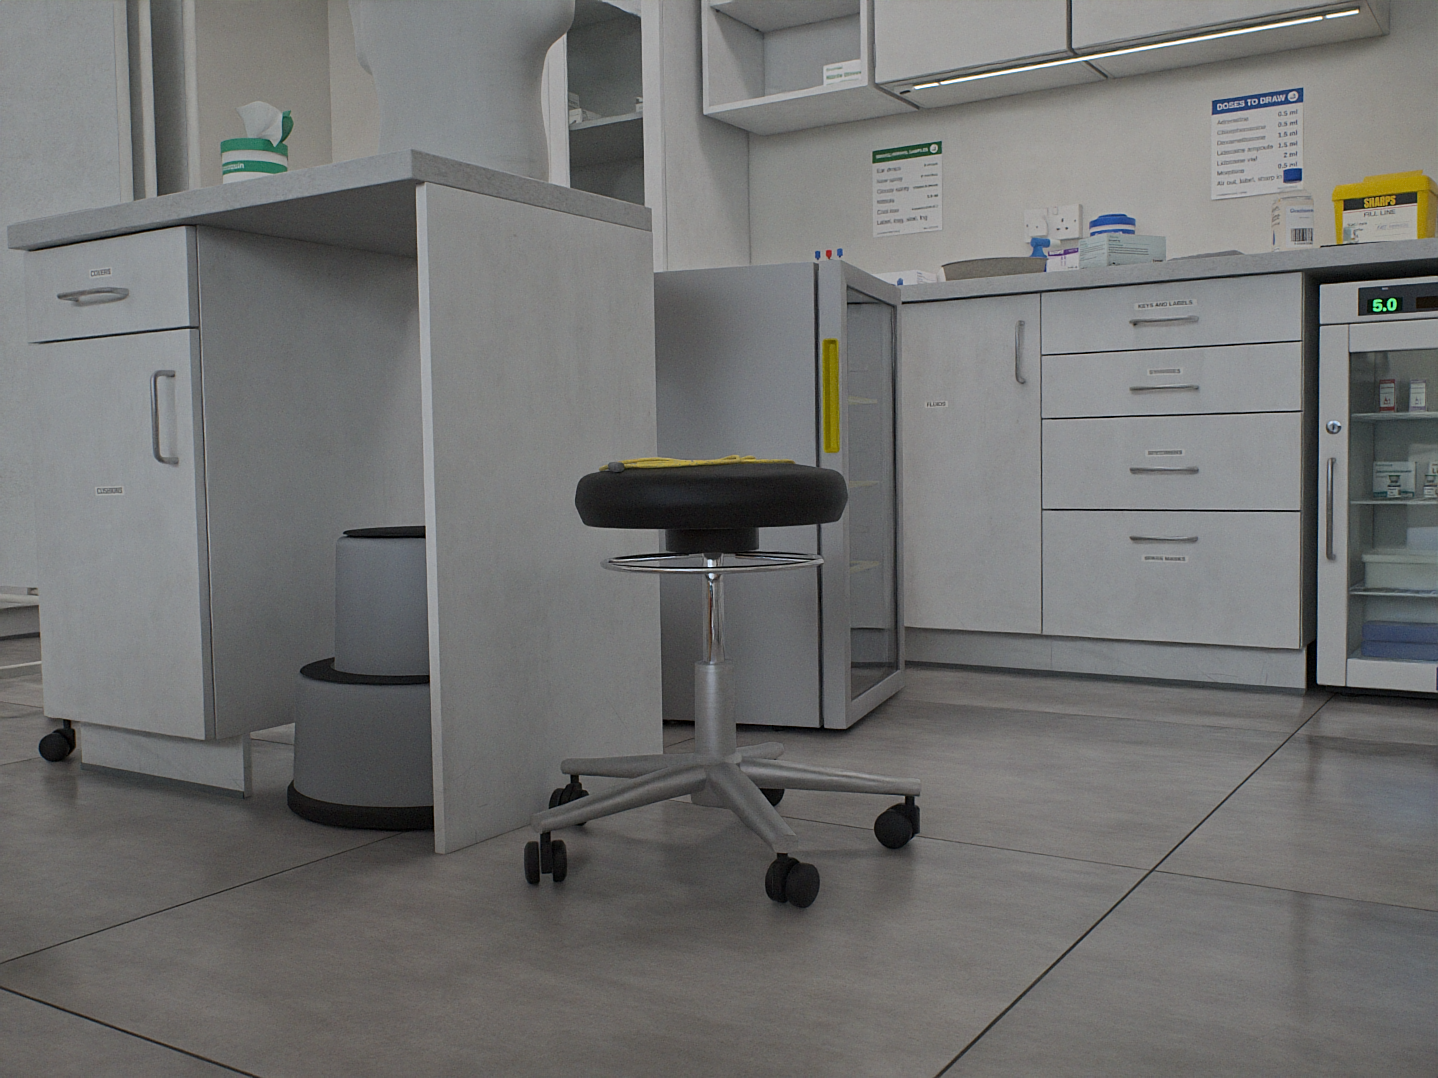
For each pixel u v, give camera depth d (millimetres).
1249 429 2796
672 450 2556
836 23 3858
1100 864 1684
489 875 1682
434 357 1744
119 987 1338
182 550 2032
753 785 1670
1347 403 2682
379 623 1948
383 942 1453
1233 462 2817
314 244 2185
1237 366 2801
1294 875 1627
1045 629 3053
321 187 1792
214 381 2031
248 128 2488
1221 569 2842
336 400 2229
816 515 1645
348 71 4933
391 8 2016
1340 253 2662
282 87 4807
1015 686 2982
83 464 2154
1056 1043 1176
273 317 2120
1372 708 2658
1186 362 2856
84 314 2130
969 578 3144
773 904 1555
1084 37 3182
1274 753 2286
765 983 1322
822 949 1410
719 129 3918
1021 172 3613
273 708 2132
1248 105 3297
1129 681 3021
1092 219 3519
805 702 2495
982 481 3113
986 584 3123
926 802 2000
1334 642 2718
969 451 3126
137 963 1402
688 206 3791
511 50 2000
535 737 1924
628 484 1614
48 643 2234
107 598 2140
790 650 2499
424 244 1733
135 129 2528
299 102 4871
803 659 2491
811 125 3902
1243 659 2891
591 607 2026
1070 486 3004
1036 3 3239
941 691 2935
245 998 1305
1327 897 1545
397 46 2024
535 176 2036
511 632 1877
